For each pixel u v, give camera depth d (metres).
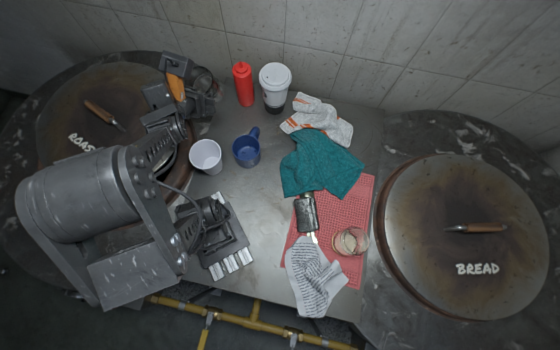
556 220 0.815
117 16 0.936
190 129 0.865
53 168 0.209
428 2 0.649
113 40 1.067
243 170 0.848
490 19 0.653
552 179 0.856
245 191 0.827
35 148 0.866
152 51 0.988
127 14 0.916
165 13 0.873
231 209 0.772
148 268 0.243
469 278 0.714
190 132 0.858
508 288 0.711
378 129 0.898
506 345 0.712
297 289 0.735
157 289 0.244
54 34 1.120
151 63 0.972
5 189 0.823
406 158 0.871
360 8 0.703
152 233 0.225
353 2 0.692
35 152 0.862
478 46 0.728
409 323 0.724
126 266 0.241
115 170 0.207
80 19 0.995
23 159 0.853
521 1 0.600
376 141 0.884
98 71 0.907
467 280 0.712
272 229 0.793
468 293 0.706
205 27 0.890
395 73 0.889
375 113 0.916
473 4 0.630
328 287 0.744
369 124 0.903
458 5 0.639
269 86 0.751
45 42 1.192
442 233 0.747
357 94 1.035
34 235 0.201
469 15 0.656
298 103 0.894
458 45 0.739
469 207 0.770
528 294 0.711
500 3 0.614
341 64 0.906
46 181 0.200
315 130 0.841
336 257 0.767
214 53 1.002
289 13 0.766
